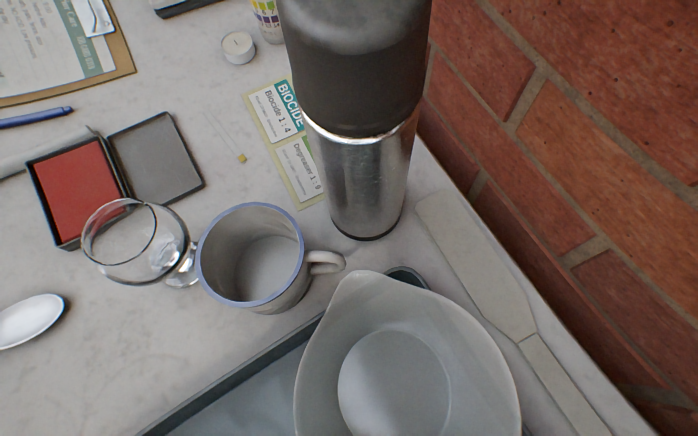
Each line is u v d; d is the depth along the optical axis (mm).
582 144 275
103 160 444
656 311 300
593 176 281
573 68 253
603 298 343
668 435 377
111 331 390
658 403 366
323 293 389
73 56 511
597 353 397
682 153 224
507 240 441
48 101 494
